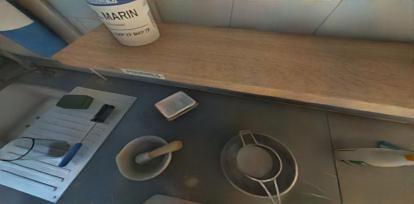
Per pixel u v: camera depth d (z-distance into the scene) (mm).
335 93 153
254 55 196
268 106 473
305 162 368
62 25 333
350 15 194
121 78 573
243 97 498
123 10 164
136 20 180
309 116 446
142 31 196
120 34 195
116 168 373
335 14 197
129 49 213
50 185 350
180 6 236
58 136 427
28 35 301
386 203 314
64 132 434
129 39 202
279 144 339
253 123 438
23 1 286
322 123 431
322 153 380
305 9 199
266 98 474
